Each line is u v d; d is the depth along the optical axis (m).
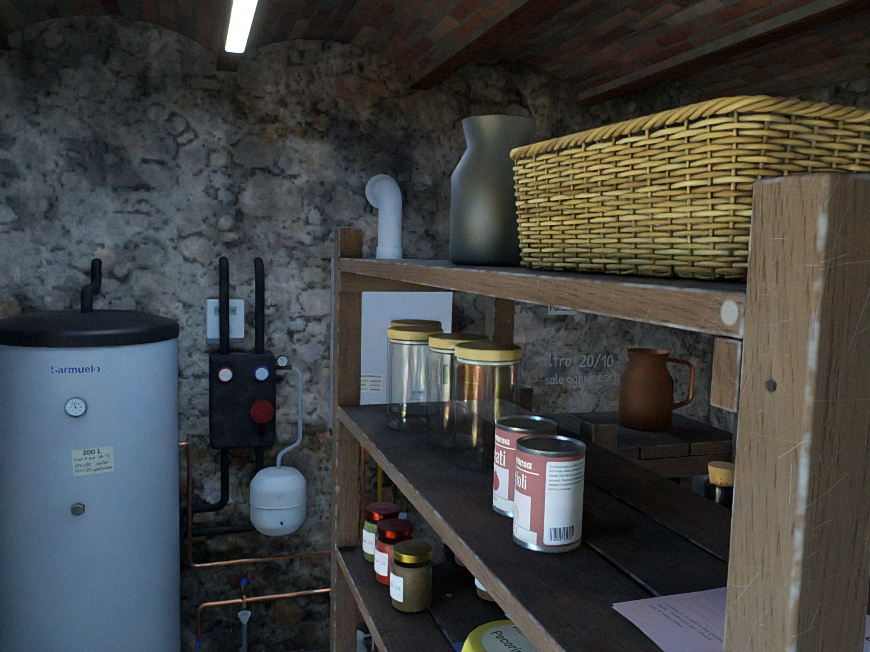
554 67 3.356
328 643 3.401
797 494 0.364
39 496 2.374
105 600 2.456
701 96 3.723
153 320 2.583
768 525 0.383
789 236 0.368
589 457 1.179
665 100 3.657
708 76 3.502
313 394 3.263
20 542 2.405
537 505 0.798
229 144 3.048
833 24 2.729
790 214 0.367
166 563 2.642
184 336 3.070
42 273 2.883
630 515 0.919
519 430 0.890
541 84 3.443
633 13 2.628
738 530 0.404
